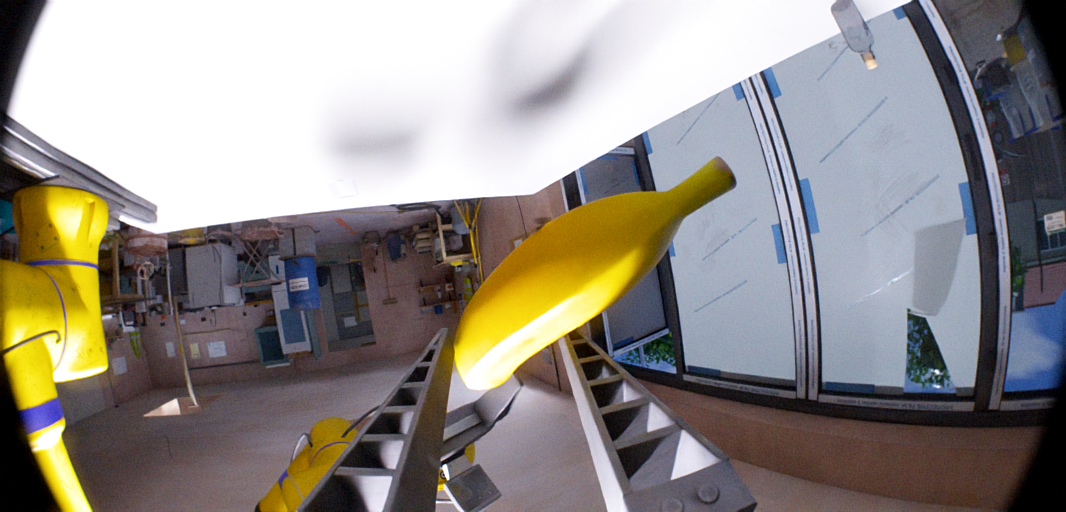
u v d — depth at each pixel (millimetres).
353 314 9272
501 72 401
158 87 184
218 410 2809
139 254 1362
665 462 67
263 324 4812
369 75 336
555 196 2921
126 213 318
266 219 2439
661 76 465
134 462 1120
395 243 5544
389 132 497
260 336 4524
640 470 66
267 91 289
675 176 1877
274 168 487
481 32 313
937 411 575
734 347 1609
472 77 399
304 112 362
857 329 988
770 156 1301
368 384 4110
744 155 1446
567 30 333
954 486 350
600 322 2836
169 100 211
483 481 263
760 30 334
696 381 1840
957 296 575
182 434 1936
